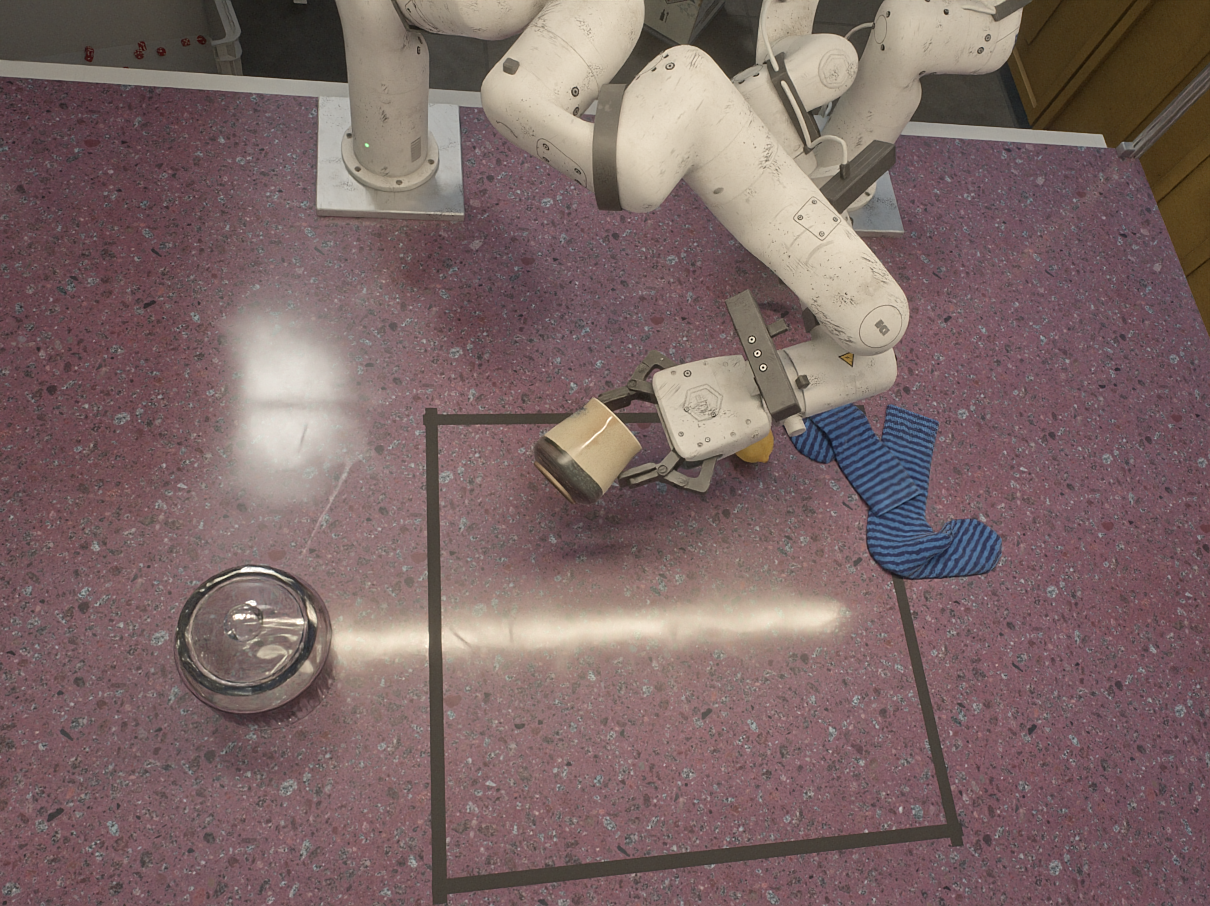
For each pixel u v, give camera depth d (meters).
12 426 1.034
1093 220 1.486
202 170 1.210
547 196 1.299
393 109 1.123
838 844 1.027
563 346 1.209
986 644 1.157
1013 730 1.119
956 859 1.046
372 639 1.018
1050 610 1.193
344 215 1.219
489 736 1.002
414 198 1.236
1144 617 1.216
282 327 1.144
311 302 1.165
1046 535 1.237
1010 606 1.185
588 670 1.050
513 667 1.036
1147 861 1.087
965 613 1.169
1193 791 1.133
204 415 1.081
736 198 0.842
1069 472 1.284
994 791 1.085
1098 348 1.382
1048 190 1.493
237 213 1.194
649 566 1.113
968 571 1.183
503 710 1.015
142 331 1.107
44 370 1.066
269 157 1.237
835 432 1.210
